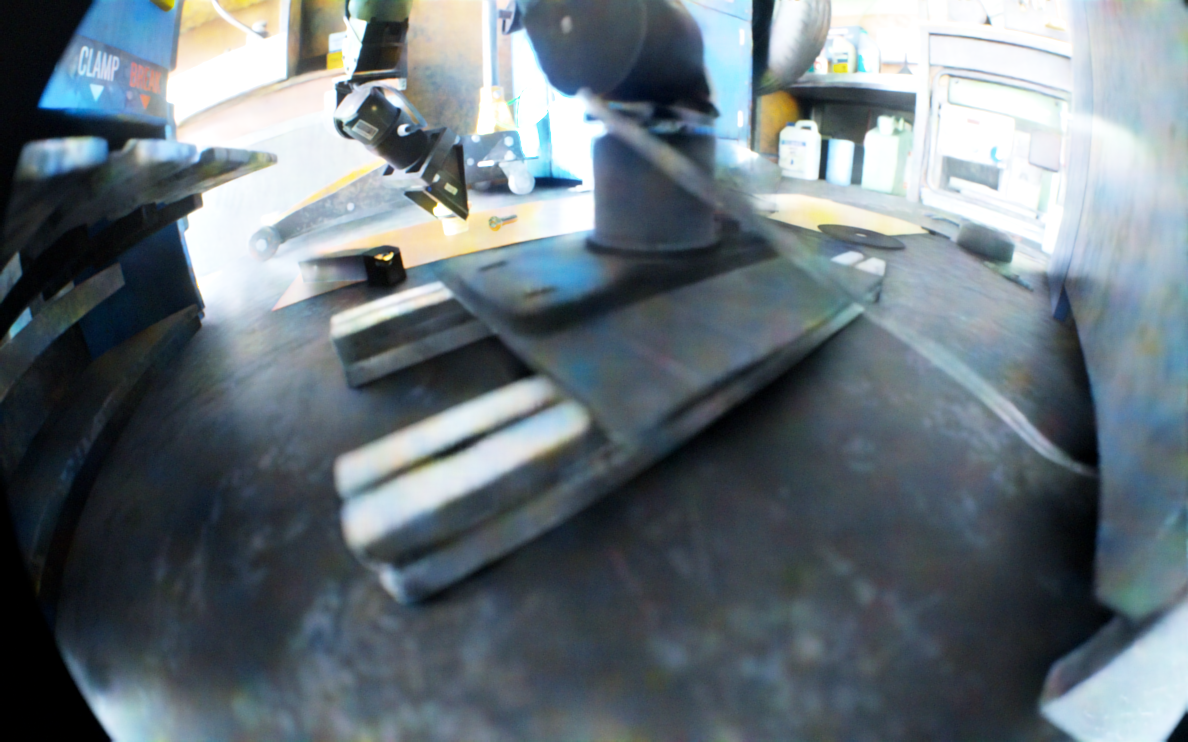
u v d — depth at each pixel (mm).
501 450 87
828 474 117
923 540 89
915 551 86
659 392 98
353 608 71
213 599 55
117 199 56
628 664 69
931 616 68
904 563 84
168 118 135
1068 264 217
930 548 86
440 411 147
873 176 1314
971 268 369
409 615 74
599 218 171
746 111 919
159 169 69
